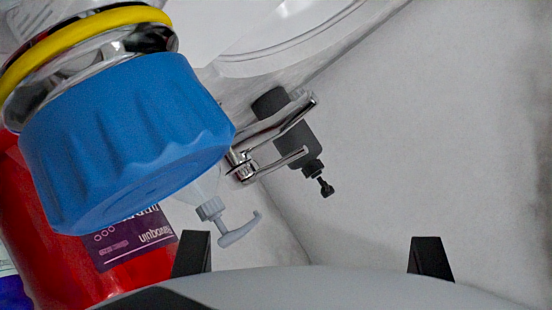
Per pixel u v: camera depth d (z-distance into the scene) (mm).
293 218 1245
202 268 91
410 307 61
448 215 1123
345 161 1207
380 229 1173
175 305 60
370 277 67
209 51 589
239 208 1157
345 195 1204
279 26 1116
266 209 1224
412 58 1164
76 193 154
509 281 1072
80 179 152
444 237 1124
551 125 1058
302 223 1237
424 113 1150
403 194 1159
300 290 63
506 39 1097
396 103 1173
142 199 179
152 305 61
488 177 1098
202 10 503
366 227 1184
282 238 1200
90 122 156
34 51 161
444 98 1137
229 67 977
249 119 1258
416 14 1164
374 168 1184
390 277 67
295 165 1120
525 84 1080
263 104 1145
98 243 613
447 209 1124
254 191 1233
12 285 560
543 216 1055
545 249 1050
